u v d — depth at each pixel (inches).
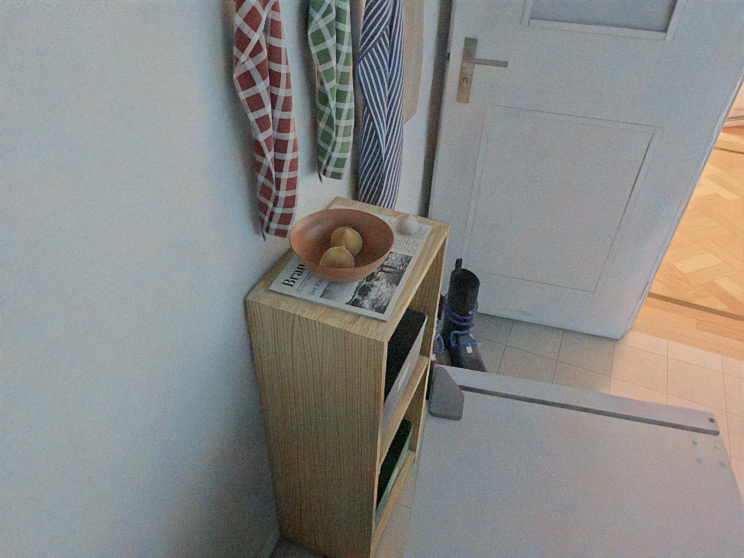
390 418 53.15
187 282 35.10
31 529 28.33
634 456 35.24
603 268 83.02
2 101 21.01
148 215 30.13
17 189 22.55
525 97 70.90
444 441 35.66
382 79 47.85
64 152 24.14
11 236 22.87
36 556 29.18
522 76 69.44
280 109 34.69
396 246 46.71
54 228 24.72
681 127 68.41
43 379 26.44
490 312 93.68
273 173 36.03
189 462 41.43
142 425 34.74
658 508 32.62
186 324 36.24
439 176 80.69
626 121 69.60
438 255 51.56
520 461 34.72
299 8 38.69
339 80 41.84
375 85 48.02
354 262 44.46
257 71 32.42
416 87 63.96
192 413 39.94
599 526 31.69
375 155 53.12
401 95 50.52
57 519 29.90
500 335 90.71
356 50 49.31
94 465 31.53
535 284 87.81
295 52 39.77
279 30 32.26
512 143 74.98
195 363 38.52
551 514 32.14
